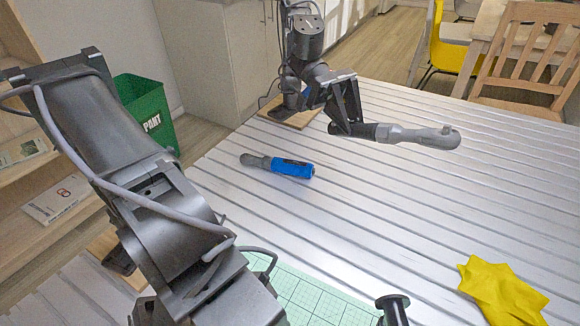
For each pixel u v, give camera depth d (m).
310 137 0.965
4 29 1.235
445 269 0.612
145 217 0.204
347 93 0.606
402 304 0.476
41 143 1.422
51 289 0.604
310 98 0.599
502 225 0.688
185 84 2.228
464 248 0.647
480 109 1.053
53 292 0.599
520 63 1.471
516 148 0.890
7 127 1.449
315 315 0.550
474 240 0.668
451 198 0.753
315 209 0.739
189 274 0.236
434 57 2.008
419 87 2.649
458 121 1.002
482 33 1.553
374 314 0.548
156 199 0.219
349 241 0.677
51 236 1.515
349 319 0.543
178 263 0.207
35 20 1.433
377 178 0.813
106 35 1.734
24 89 0.274
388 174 0.823
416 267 0.617
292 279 0.603
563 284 0.583
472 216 0.710
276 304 0.232
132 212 0.211
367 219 0.712
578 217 0.707
